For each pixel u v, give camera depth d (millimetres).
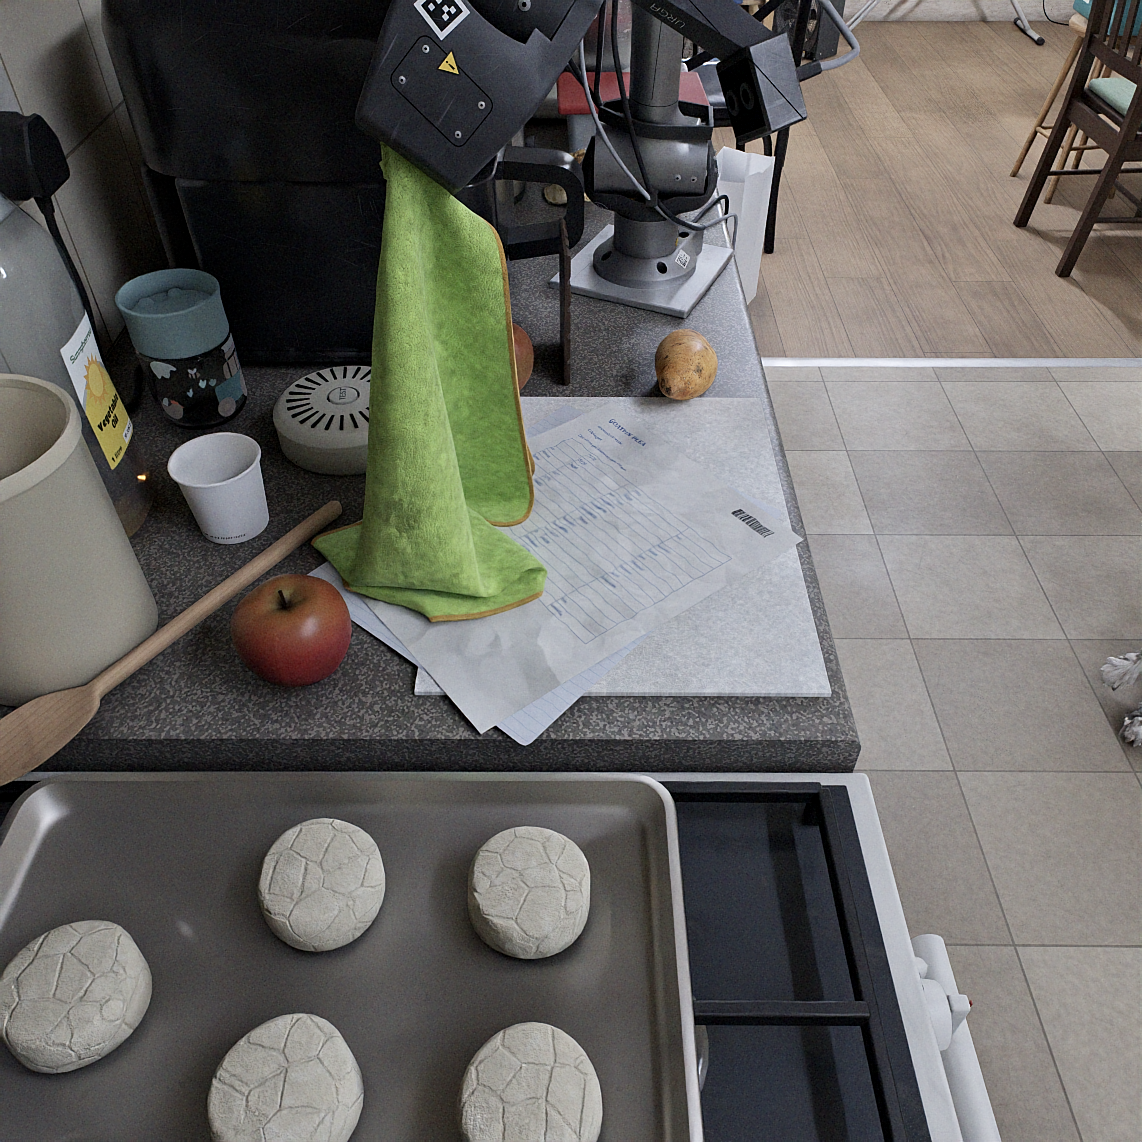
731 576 656
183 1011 430
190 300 744
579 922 445
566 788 501
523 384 785
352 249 765
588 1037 423
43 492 499
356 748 569
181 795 502
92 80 839
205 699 583
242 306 799
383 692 587
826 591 1944
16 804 488
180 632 606
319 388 760
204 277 747
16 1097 405
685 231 980
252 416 798
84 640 559
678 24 481
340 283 785
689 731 567
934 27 4871
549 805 505
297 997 435
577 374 849
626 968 445
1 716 573
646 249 939
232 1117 372
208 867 481
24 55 738
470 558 608
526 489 691
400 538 589
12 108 664
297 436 724
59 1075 411
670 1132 395
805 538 696
